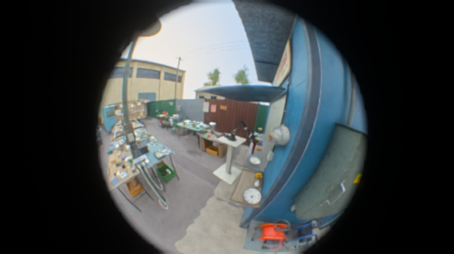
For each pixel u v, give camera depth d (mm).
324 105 192
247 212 784
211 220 854
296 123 328
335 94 151
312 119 228
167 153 1135
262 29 379
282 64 593
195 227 685
